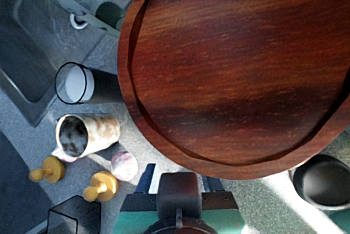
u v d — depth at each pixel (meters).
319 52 0.083
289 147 0.089
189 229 0.091
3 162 1.871
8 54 0.562
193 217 0.108
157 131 0.106
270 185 0.336
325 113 0.084
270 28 0.088
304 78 0.085
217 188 0.155
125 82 0.107
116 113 0.414
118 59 0.107
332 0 0.081
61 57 0.661
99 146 0.356
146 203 0.128
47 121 0.473
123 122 0.410
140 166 0.406
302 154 0.084
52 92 0.459
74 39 0.640
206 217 0.113
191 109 0.101
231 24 0.093
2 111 0.517
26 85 0.524
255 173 0.091
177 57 0.101
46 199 1.749
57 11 0.654
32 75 0.567
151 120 0.107
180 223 0.093
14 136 0.512
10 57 0.558
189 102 0.101
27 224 1.828
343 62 0.081
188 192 0.109
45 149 0.482
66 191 0.471
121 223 0.109
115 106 0.413
